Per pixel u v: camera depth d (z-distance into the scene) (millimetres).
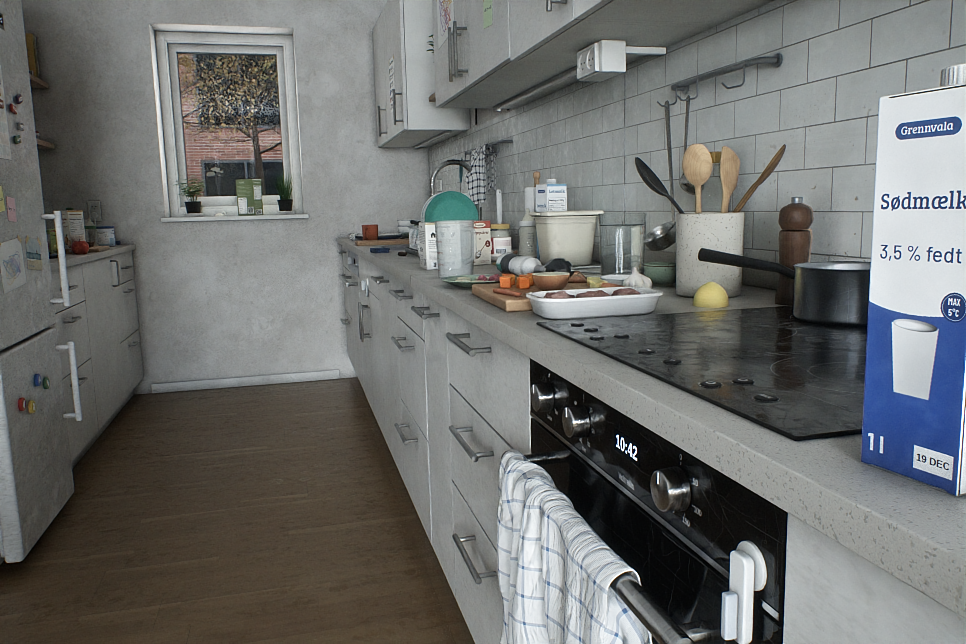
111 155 4371
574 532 803
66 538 2559
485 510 1452
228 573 2282
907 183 454
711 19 1553
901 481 468
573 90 2402
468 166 3372
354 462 3253
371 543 2462
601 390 789
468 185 3406
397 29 3696
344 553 2396
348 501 2821
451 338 1450
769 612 574
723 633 595
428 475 2069
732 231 1339
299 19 4524
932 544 385
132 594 2171
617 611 799
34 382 2495
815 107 1328
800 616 539
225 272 4615
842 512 447
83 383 3265
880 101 467
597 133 2241
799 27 1356
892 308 470
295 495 2893
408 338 2273
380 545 2446
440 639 1906
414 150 4799
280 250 4678
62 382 2799
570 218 2096
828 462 505
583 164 2359
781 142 1424
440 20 2731
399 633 1938
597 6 1433
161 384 4597
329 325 4815
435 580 2208
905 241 458
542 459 1064
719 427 589
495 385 1322
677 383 717
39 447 2507
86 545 2501
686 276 1373
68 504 2860
